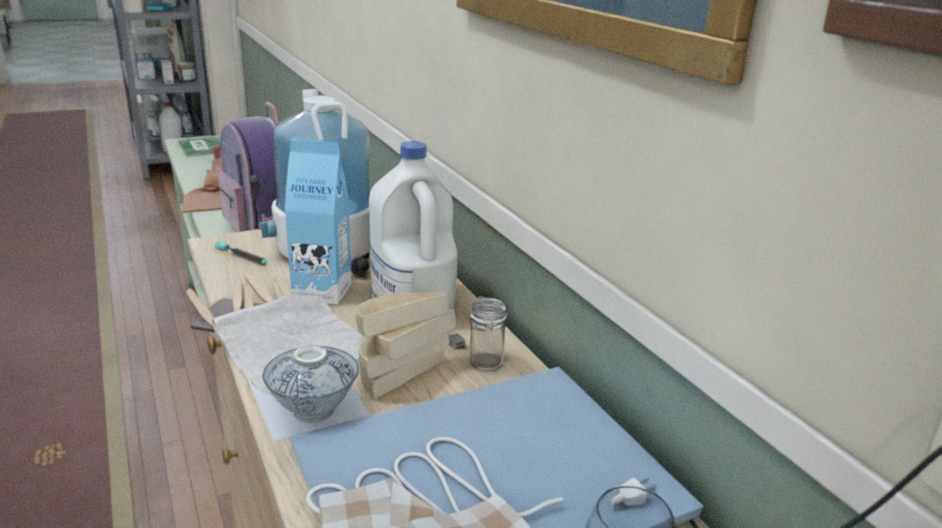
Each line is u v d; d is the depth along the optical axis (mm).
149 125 4537
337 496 804
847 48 594
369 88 1679
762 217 700
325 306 1195
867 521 647
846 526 590
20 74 6676
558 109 988
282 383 912
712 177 751
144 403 2384
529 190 1092
